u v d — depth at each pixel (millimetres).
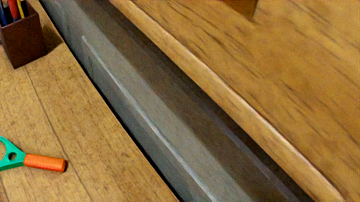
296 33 67
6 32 424
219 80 102
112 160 387
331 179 74
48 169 354
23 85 460
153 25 124
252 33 80
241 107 97
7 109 420
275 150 91
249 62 86
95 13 377
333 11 56
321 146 74
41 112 426
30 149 378
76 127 417
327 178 76
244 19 80
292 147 85
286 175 209
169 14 110
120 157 392
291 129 81
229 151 241
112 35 355
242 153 226
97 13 371
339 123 66
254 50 82
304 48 67
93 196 347
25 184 340
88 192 349
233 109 101
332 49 60
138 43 304
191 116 271
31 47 483
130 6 134
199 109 254
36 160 354
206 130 259
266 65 80
